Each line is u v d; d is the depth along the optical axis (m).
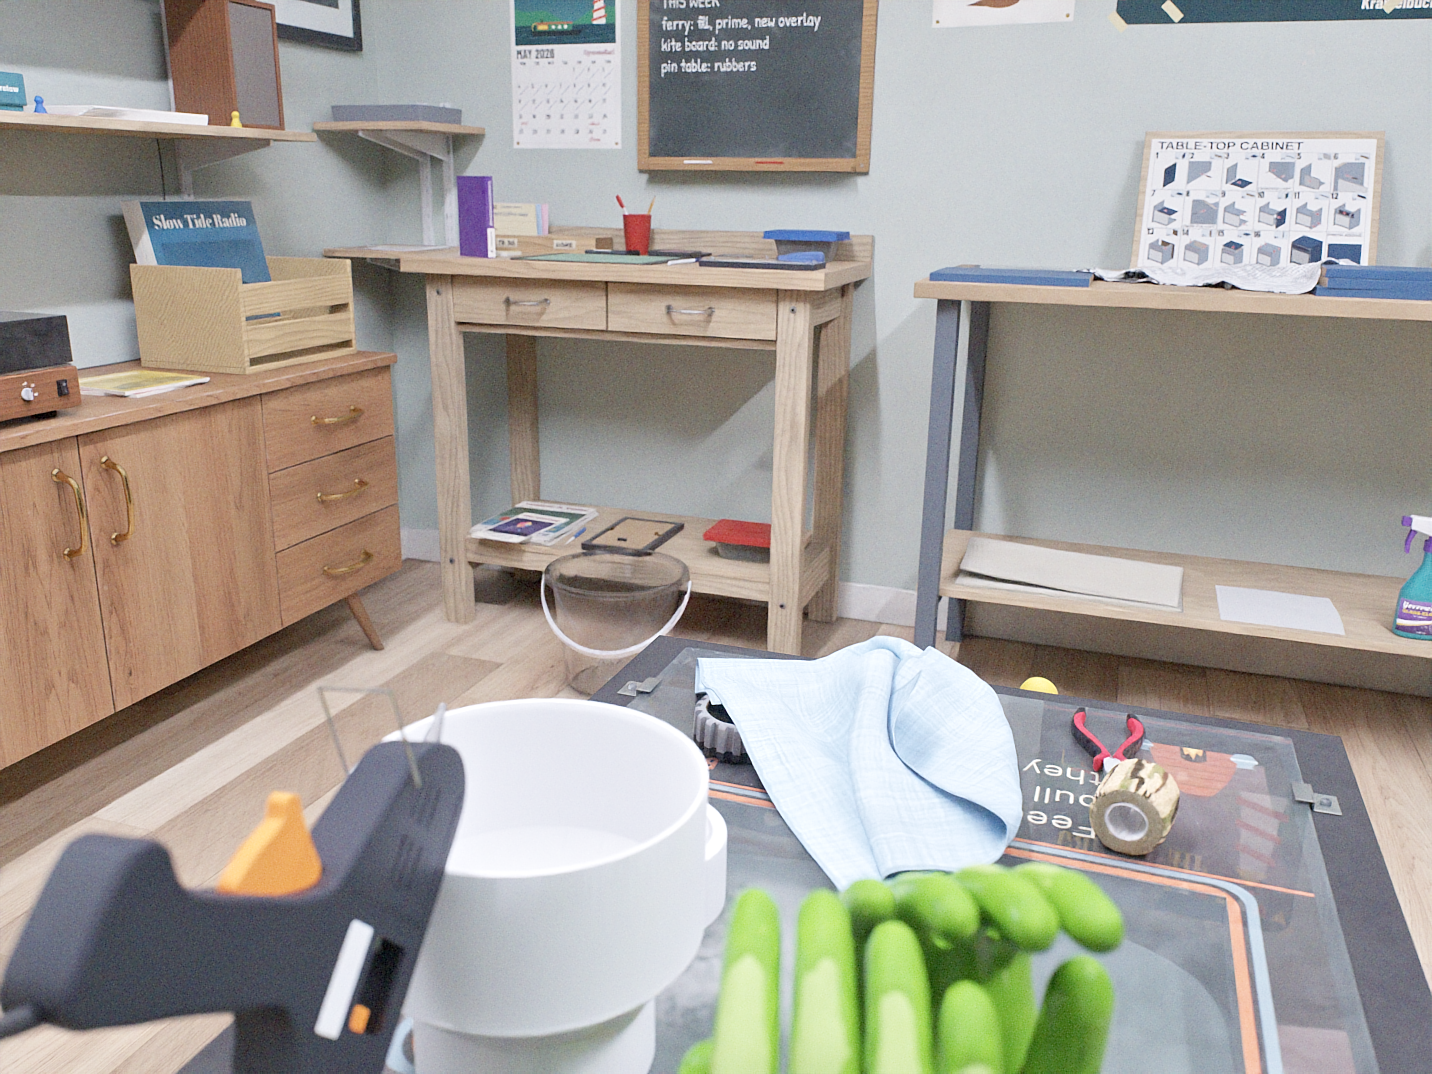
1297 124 2.408
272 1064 0.389
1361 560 2.581
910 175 2.695
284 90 2.767
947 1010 0.329
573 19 2.869
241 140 2.424
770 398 2.950
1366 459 2.526
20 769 2.186
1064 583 2.361
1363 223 2.299
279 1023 0.388
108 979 0.319
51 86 2.184
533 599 3.122
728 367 2.967
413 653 2.753
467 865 0.626
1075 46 2.510
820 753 0.863
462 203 2.679
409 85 3.065
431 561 3.422
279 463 2.280
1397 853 1.978
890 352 2.817
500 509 3.309
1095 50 2.499
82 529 1.808
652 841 0.495
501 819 0.641
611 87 2.880
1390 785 2.206
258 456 2.223
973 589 2.372
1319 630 2.176
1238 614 2.252
